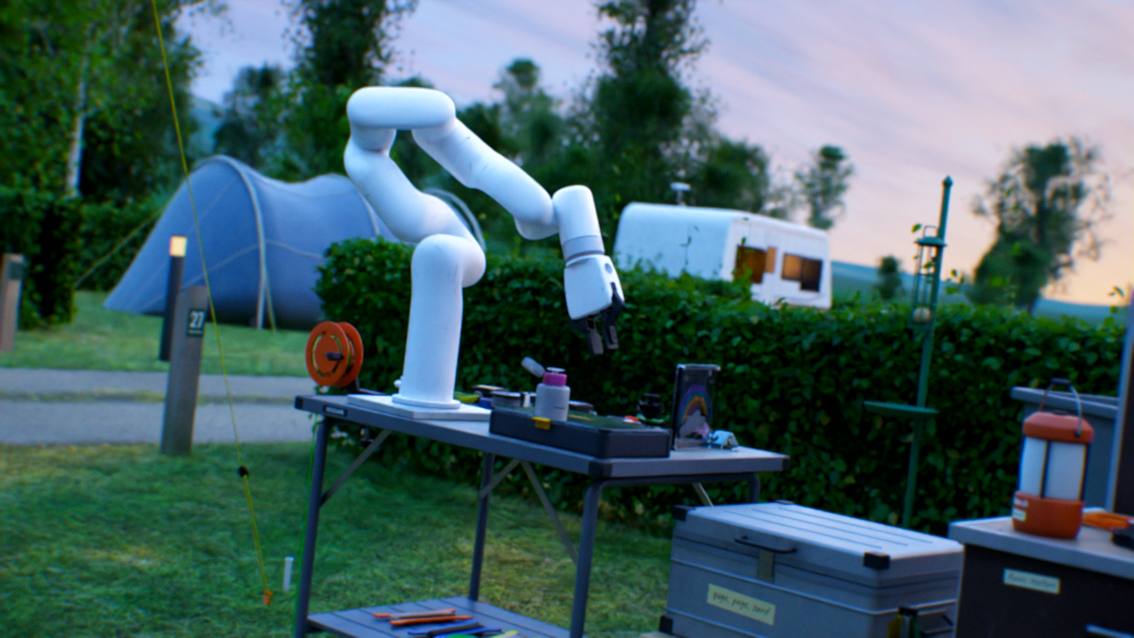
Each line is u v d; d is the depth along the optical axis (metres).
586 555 2.351
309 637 3.794
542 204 2.695
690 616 2.329
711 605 2.306
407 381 2.710
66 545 4.548
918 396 4.653
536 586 4.752
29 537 4.600
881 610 2.129
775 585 2.228
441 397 2.706
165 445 6.686
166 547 4.636
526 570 5.019
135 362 10.943
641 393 5.816
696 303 5.717
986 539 1.857
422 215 2.728
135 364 10.695
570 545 2.398
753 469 2.621
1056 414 1.900
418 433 2.570
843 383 5.166
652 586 4.949
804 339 5.317
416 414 2.600
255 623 3.902
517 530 5.769
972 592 1.877
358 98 2.720
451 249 2.689
